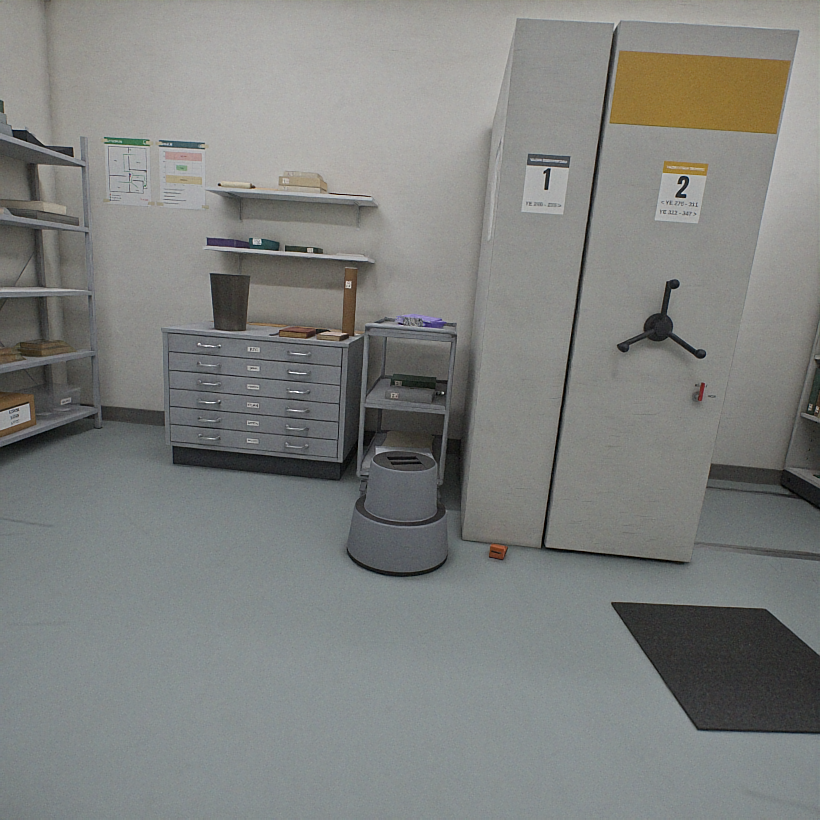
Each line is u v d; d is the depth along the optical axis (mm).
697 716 1496
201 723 1358
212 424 3011
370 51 3234
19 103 3210
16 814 1096
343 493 2891
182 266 3608
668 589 2171
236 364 2924
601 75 2007
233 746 1299
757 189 2023
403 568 2106
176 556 2133
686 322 2148
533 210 2129
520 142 2080
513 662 1674
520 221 2143
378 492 2143
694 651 1778
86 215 3357
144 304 3686
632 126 2011
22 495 2561
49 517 2367
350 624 1798
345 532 2448
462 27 3166
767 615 2020
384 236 3462
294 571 2093
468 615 1898
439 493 2746
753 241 2063
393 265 3496
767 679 1668
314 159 3394
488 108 3250
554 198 2113
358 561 2166
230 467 3102
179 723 1352
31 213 2983
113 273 3657
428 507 2169
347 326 3141
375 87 3275
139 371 3795
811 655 1800
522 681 1595
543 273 2179
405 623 1826
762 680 1661
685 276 2111
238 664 1574
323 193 3300
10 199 3057
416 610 1904
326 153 3380
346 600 1931
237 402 2971
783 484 3530
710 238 2073
